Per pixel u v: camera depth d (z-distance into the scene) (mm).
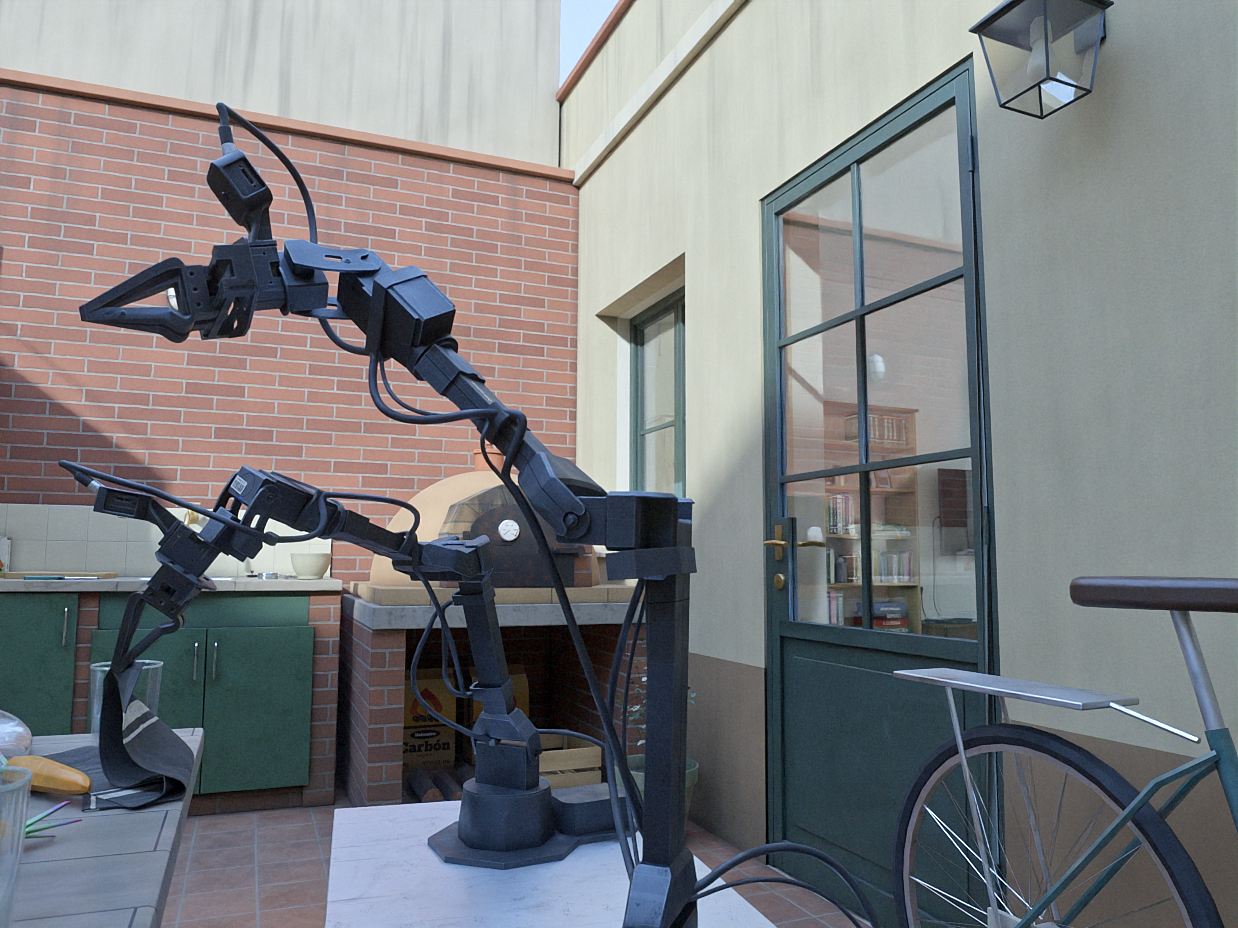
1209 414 1527
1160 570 1599
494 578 3232
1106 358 1724
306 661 3388
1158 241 1630
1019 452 1914
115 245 3799
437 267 4364
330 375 4110
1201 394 1542
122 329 3779
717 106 3291
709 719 3133
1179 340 1585
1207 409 1531
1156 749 1587
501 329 4465
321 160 4187
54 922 507
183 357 3866
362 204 4246
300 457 4022
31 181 3691
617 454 4381
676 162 3602
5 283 3619
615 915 976
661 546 617
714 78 3324
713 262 3266
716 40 3322
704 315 3314
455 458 4308
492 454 3773
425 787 3220
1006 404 1954
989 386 2002
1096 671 1712
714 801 3072
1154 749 1590
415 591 3111
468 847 1178
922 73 2253
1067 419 1803
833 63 2617
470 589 1186
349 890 1042
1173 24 1615
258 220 696
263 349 4003
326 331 762
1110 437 1708
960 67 2141
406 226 4322
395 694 3049
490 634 1189
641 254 3893
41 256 3681
